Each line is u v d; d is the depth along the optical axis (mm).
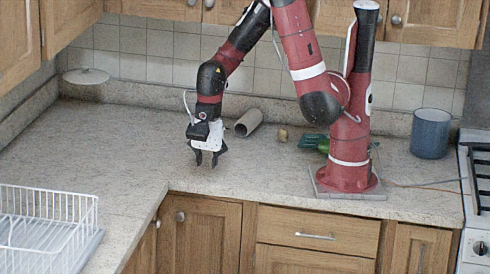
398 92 3382
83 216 2725
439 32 2950
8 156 3091
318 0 2983
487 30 3234
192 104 3538
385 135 3442
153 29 3462
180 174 3031
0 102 3108
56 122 3391
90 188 2900
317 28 3017
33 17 2477
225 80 2878
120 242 2593
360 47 2805
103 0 3138
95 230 2638
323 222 2975
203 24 3418
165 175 3017
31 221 2663
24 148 3159
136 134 3327
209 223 3082
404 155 3282
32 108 3367
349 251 2998
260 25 2851
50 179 2945
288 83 3446
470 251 2838
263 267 3082
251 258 3101
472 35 2935
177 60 3493
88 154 3141
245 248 3090
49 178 2951
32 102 3360
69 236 2598
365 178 2951
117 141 3258
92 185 2920
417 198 2962
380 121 3424
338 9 2984
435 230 2913
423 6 2929
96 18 3018
